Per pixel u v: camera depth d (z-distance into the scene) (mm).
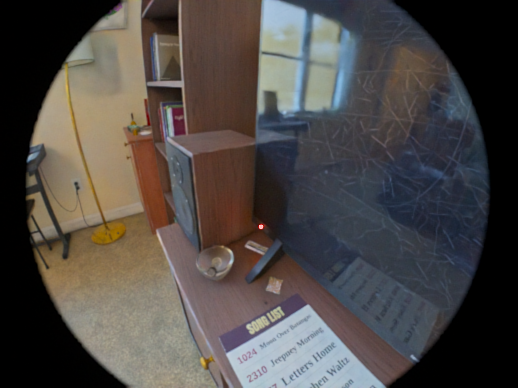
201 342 648
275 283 482
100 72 1270
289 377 307
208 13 497
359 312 341
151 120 1135
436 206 213
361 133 269
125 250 1441
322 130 320
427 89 191
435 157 203
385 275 286
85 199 1550
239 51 595
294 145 378
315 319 404
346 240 333
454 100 171
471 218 182
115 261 1339
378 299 303
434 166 206
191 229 517
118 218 1771
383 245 280
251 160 514
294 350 348
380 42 215
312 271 423
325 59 282
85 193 1533
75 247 1403
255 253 568
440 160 199
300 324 394
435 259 223
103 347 834
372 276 305
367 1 207
